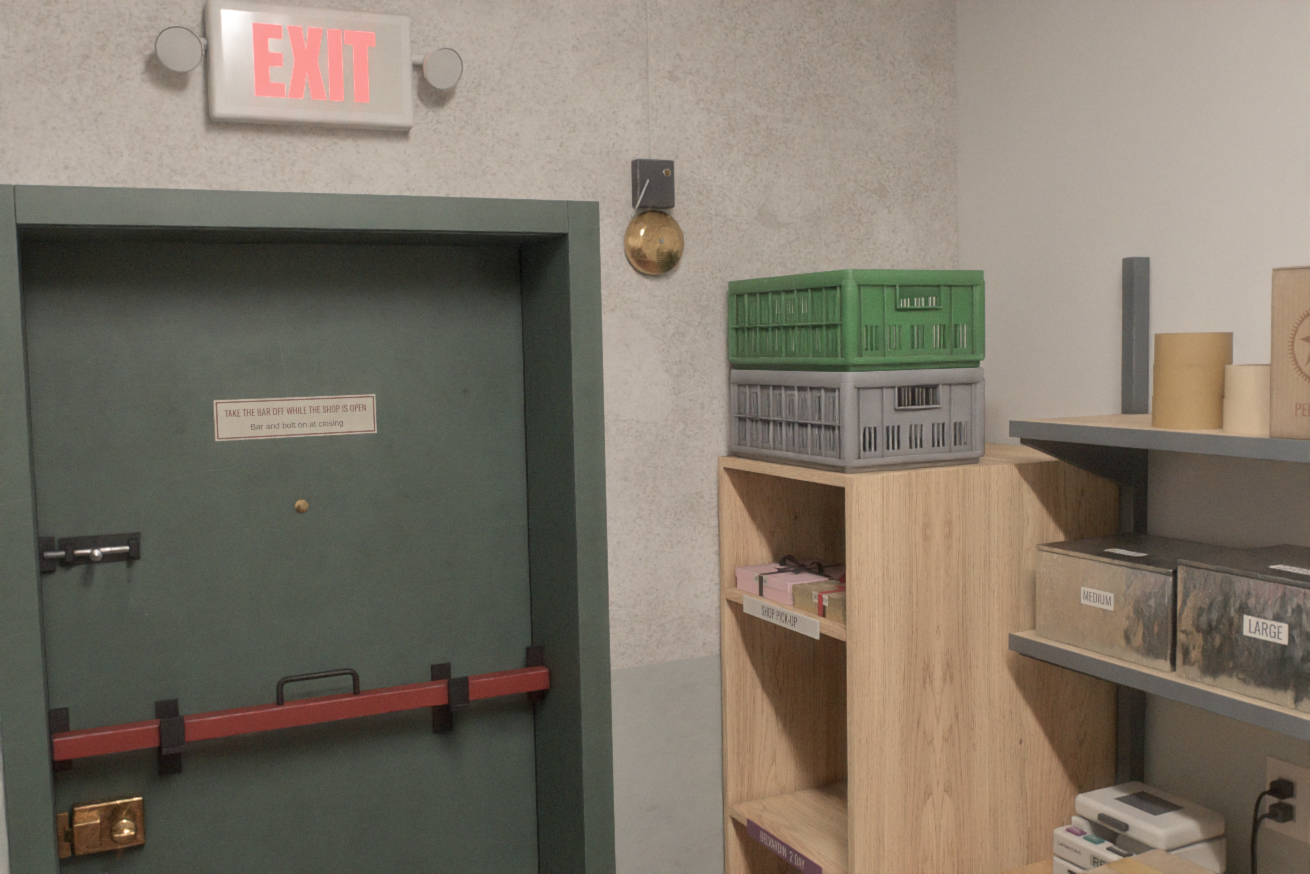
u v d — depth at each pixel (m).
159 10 1.957
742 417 2.368
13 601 1.905
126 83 1.942
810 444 2.150
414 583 2.456
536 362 2.456
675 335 2.391
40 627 1.958
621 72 2.309
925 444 2.126
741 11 2.412
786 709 2.513
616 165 2.316
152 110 1.961
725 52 2.402
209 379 2.264
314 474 2.357
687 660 2.446
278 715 2.242
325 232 2.104
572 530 2.330
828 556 2.535
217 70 1.953
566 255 2.284
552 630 2.455
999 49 2.525
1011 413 2.553
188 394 2.250
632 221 2.316
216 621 2.295
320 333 2.347
